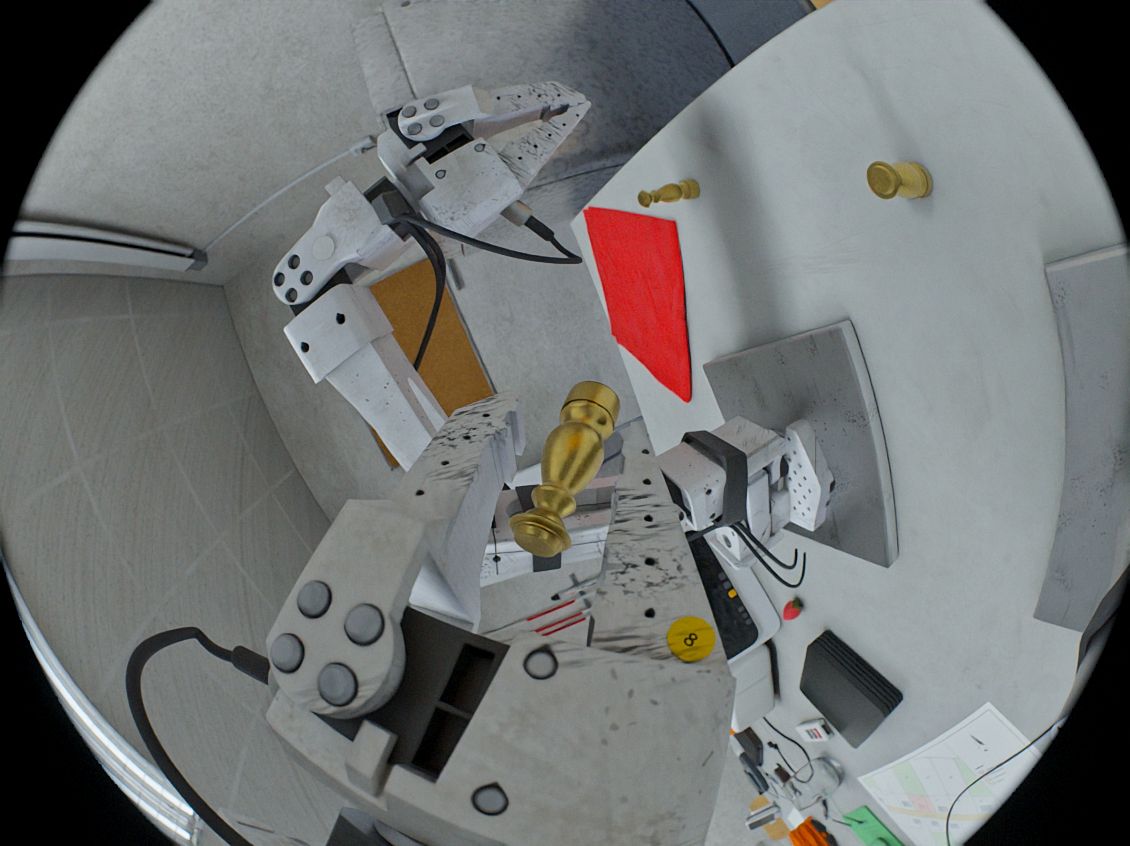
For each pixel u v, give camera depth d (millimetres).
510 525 79
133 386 788
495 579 2233
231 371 1681
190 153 556
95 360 526
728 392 313
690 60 598
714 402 374
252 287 1794
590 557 194
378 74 476
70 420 349
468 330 2268
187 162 581
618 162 709
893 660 179
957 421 112
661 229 310
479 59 502
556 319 2389
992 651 71
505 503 209
